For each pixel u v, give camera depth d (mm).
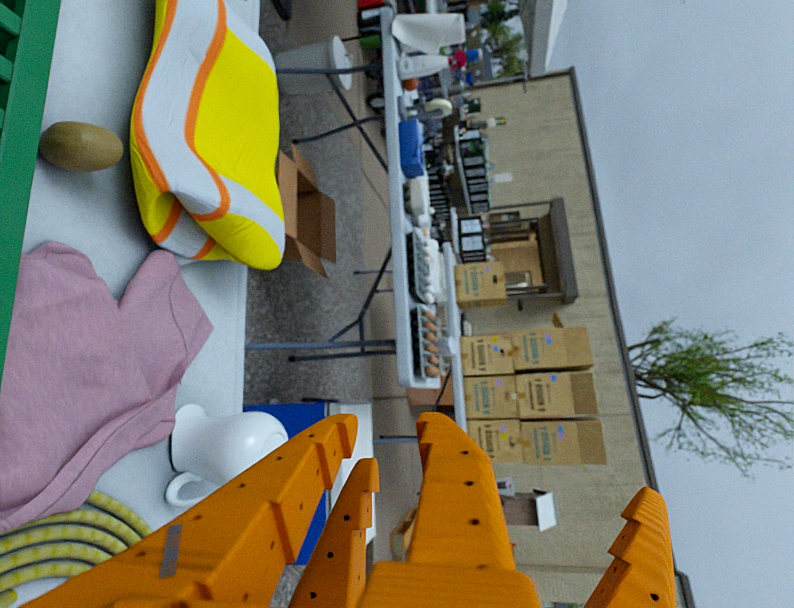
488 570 54
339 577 114
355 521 121
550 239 11644
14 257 268
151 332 417
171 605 52
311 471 99
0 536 289
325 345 1866
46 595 62
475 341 3655
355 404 2022
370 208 4560
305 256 2082
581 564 8952
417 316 1755
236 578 72
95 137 334
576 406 3376
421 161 1987
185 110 477
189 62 475
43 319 302
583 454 3298
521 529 9414
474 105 12415
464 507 78
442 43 2090
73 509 319
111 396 355
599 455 3253
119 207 414
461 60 2000
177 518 81
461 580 52
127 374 365
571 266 10442
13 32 283
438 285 2116
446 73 5296
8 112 273
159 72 435
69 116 371
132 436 375
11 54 283
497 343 3616
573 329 3531
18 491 280
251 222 472
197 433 437
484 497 80
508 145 12502
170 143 417
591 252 11347
